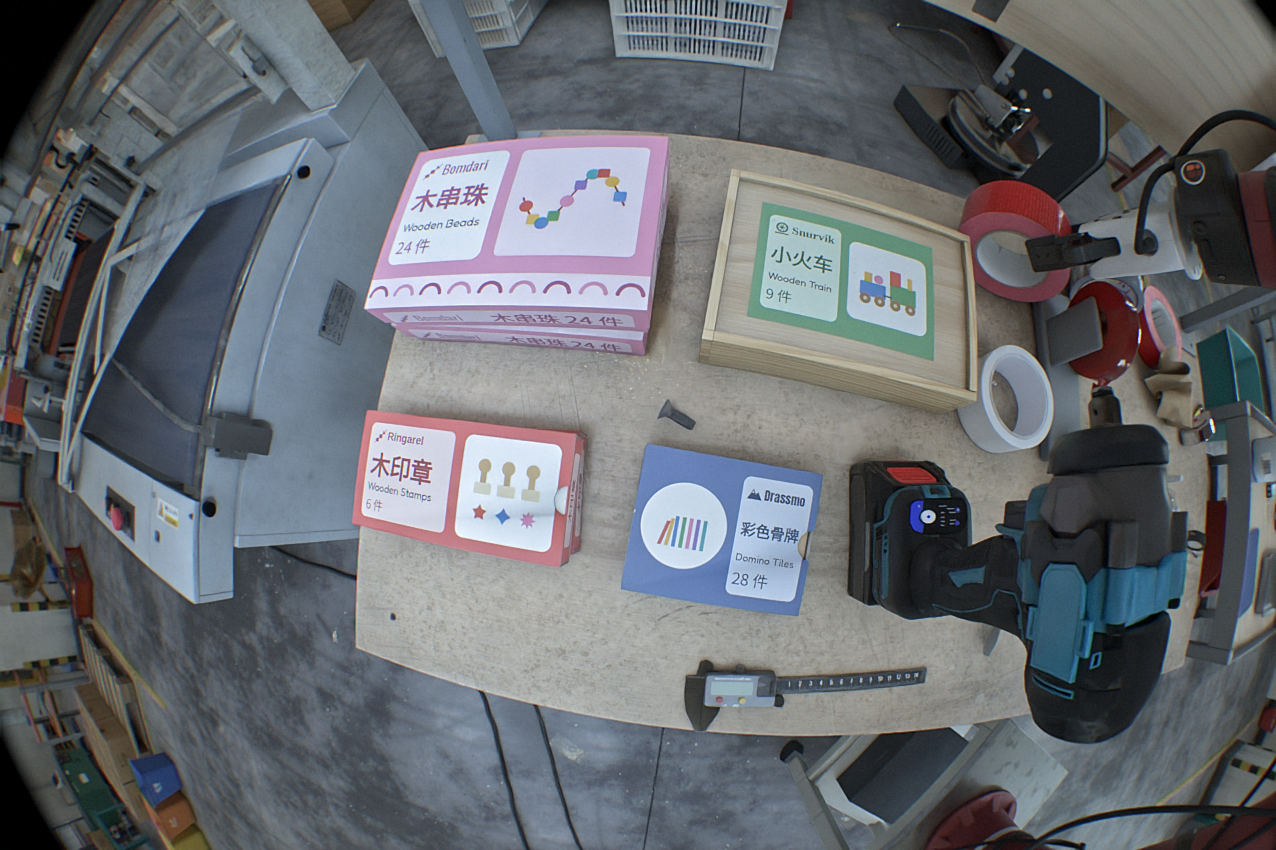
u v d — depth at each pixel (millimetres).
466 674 364
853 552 364
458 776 1032
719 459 344
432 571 375
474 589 374
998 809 476
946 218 416
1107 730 97
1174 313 407
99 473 384
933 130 1184
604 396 393
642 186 309
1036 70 727
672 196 416
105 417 397
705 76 1294
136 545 370
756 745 1051
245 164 452
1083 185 1276
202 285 419
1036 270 312
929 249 352
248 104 1133
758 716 360
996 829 426
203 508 389
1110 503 115
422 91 1313
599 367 396
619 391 393
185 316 413
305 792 994
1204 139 117
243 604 1081
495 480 329
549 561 322
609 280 300
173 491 382
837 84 1297
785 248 350
